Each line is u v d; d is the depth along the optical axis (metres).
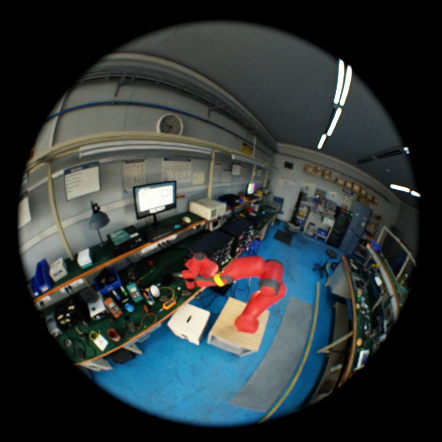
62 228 0.423
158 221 1.250
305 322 1.172
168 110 0.852
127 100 0.490
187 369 0.659
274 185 4.478
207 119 1.276
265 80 0.777
